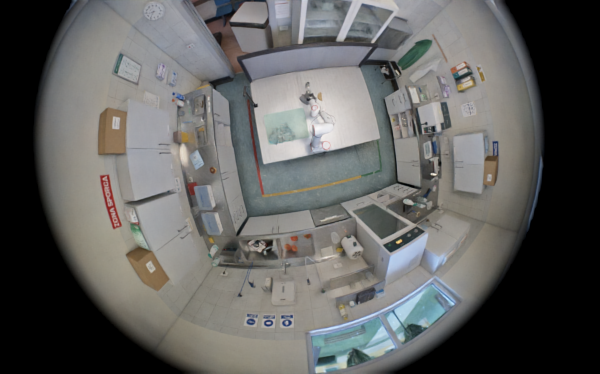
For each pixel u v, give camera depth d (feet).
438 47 4.067
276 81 6.884
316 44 4.784
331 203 8.717
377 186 8.766
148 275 1.366
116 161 2.215
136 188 2.322
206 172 5.965
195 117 6.150
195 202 5.854
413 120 6.936
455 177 3.949
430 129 5.107
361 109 6.777
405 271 2.726
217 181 5.937
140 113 2.837
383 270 3.012
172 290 2.115
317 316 2.273
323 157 8.934
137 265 1.297
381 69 8.711
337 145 6.654
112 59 1.757
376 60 9.226
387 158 8.901
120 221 1.752
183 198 5.339
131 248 1.680
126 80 2.638
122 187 2.162
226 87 9.290
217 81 9.300
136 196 2.241
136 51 2.815
